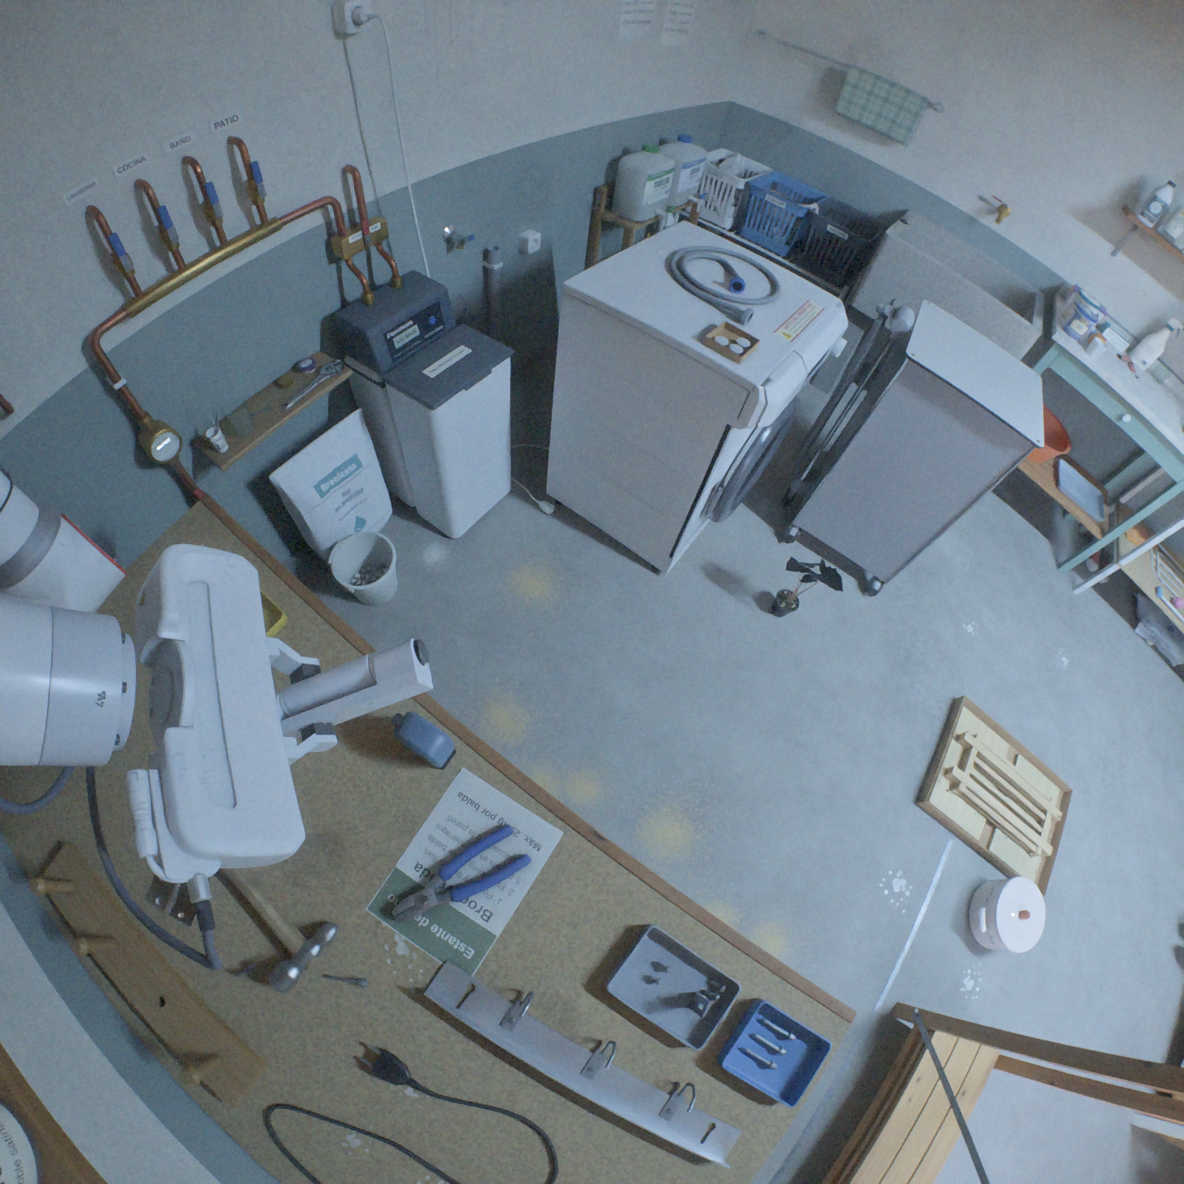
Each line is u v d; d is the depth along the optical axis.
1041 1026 1.296
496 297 1.657
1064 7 0.821
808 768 1.602
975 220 1.647
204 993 0.496
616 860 0.621
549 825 0.629
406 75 0.868
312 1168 0.432
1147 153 0.998
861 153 1.727
